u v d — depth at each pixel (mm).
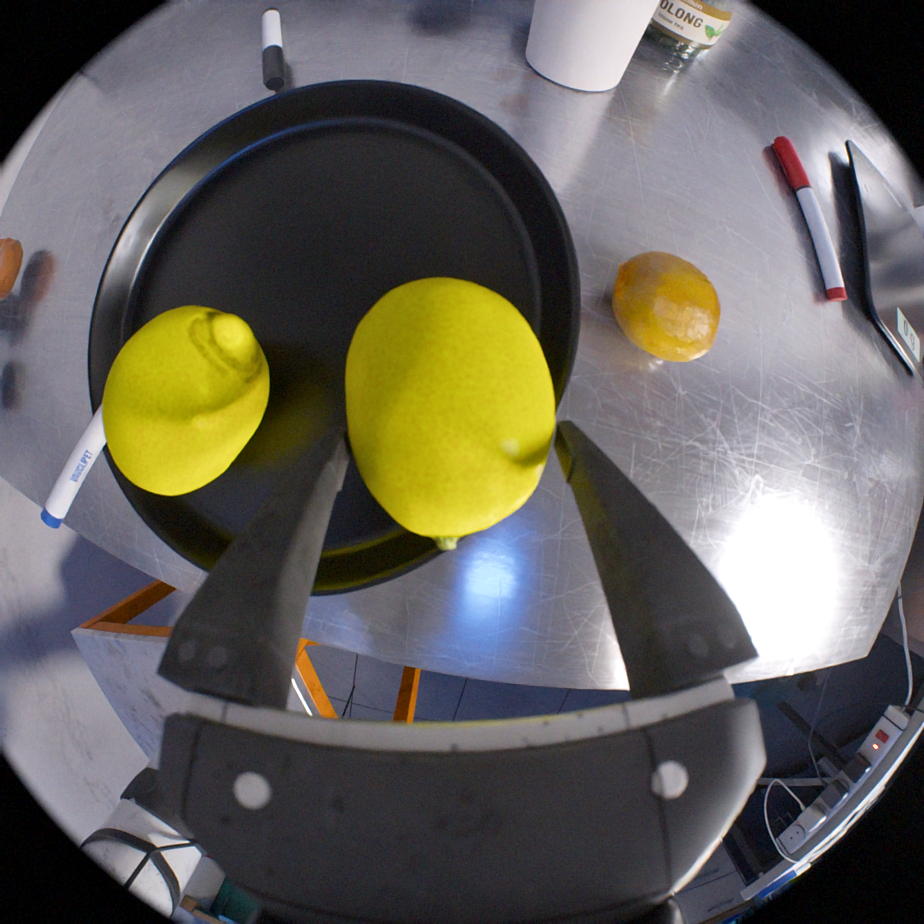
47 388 163
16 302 152
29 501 326
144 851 106
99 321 138
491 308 97
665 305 118
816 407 161
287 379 163
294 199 150
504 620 178
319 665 1121
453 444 88
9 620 253
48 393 164
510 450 92
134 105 130
